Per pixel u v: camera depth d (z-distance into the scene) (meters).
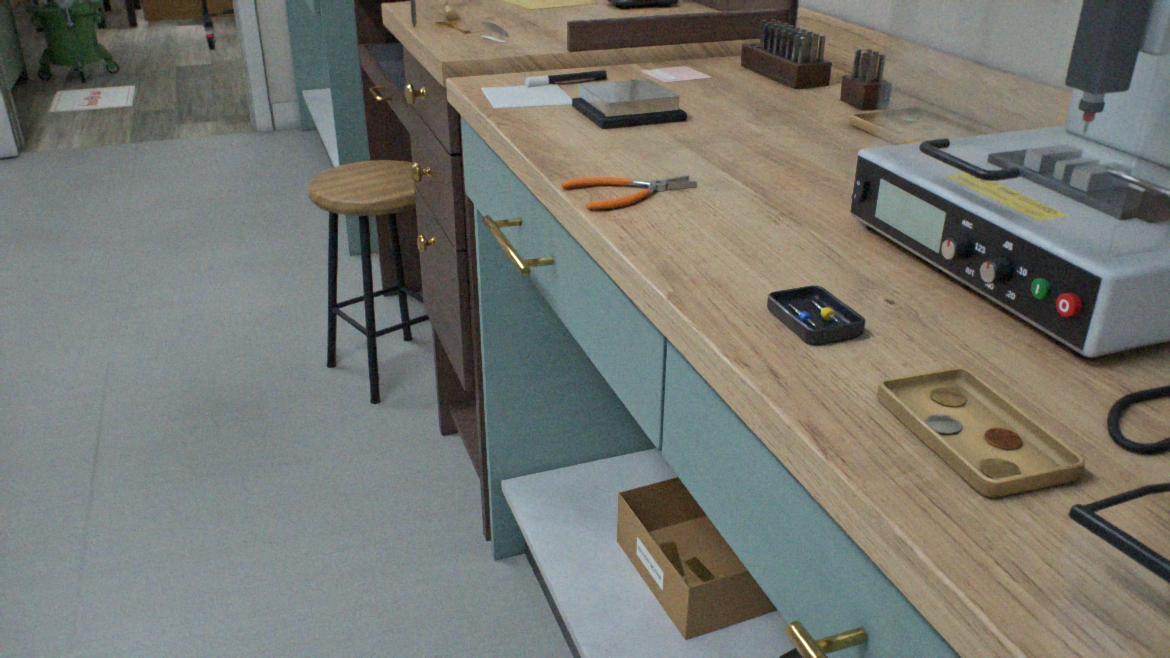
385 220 2.762
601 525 1.665
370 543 1.894
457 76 1.479
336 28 2.814
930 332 0.745
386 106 2.625
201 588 1.781
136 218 3.397
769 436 0.661
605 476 1.789
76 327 2.677
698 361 0.751
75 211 3.453
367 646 1.659
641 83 1.302
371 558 1.856
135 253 3.128
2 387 2.396
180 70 5.347
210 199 3.569
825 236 0.914
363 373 2.468
